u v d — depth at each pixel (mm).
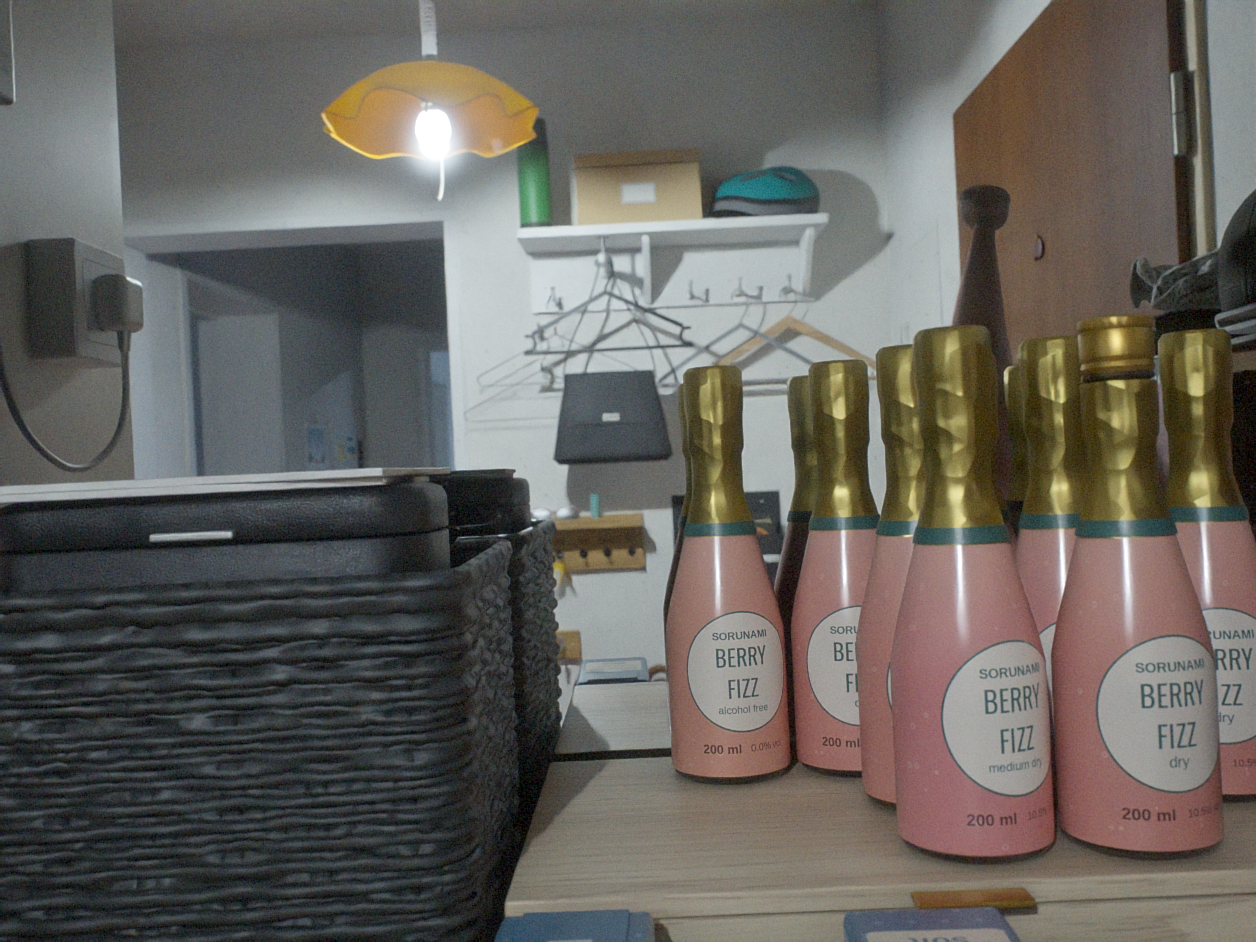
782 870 435
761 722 553
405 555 424
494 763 495
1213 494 499
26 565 423
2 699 403
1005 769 425
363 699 405
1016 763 426
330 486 418
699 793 542
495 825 488
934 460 447
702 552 562
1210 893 412
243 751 405
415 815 404
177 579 421
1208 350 499
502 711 528
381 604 405
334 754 404
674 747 569
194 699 406
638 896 416
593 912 399
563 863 454
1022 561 506
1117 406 437
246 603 402
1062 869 422
